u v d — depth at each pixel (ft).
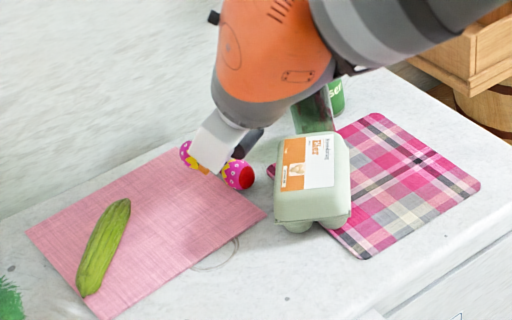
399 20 1.616
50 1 2.779
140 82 3.266
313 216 2.536
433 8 1.596
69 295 2.556
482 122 4.051
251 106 2.324
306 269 2.540
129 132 3.398
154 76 3.294
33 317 2.492
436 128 3.097
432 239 2.592
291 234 2.683
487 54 3.378
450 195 2.741
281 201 2.485
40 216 2.905
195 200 2.865
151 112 3.408
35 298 2.560
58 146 3.199
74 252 2.703
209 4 3.244
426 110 3.206
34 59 2.881
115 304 2.483
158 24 3.142
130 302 2.483
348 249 2.580
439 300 2.809
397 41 1.691
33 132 3.078
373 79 3.443
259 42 2.004
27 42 2.821
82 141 3.263
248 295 2.474
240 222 2.741
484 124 4.054
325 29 1.753
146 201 2.890
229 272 2.565
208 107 3.613
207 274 2.568
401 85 3.379
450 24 1.669
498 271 3.016
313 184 2.507
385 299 2.480
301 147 2.677
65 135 3.187
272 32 1.975
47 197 3.329
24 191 3.230
